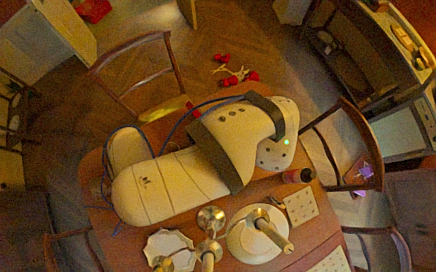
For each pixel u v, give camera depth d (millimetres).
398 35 750
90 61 1558
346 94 1617
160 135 722
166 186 174
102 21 1977
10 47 1087
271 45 1778
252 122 194
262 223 309
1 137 1172
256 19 1903
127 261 572
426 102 678
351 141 1470
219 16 1913
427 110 685
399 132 990
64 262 1037
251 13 1937
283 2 1659
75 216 1278
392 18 845
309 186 652
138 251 587
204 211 625
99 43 1842
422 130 764
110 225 614
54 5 934
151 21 1912
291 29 1867
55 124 1538
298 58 1733
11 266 520
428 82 764
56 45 1541
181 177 183
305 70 1689
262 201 647
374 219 1238
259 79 1648
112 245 589
